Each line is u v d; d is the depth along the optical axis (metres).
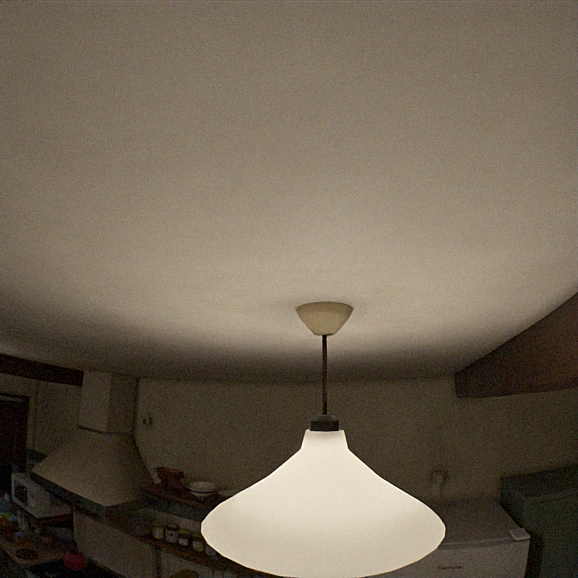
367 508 0.300
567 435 1.307
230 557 0.261
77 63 0.111
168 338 0.713
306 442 0.390
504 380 0.750
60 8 0.085
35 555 1.688
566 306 0.410
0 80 0.108
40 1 0.079
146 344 0.816
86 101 0.132
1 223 0.235
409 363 1.085
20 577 1.507
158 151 0.170
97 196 0.208
